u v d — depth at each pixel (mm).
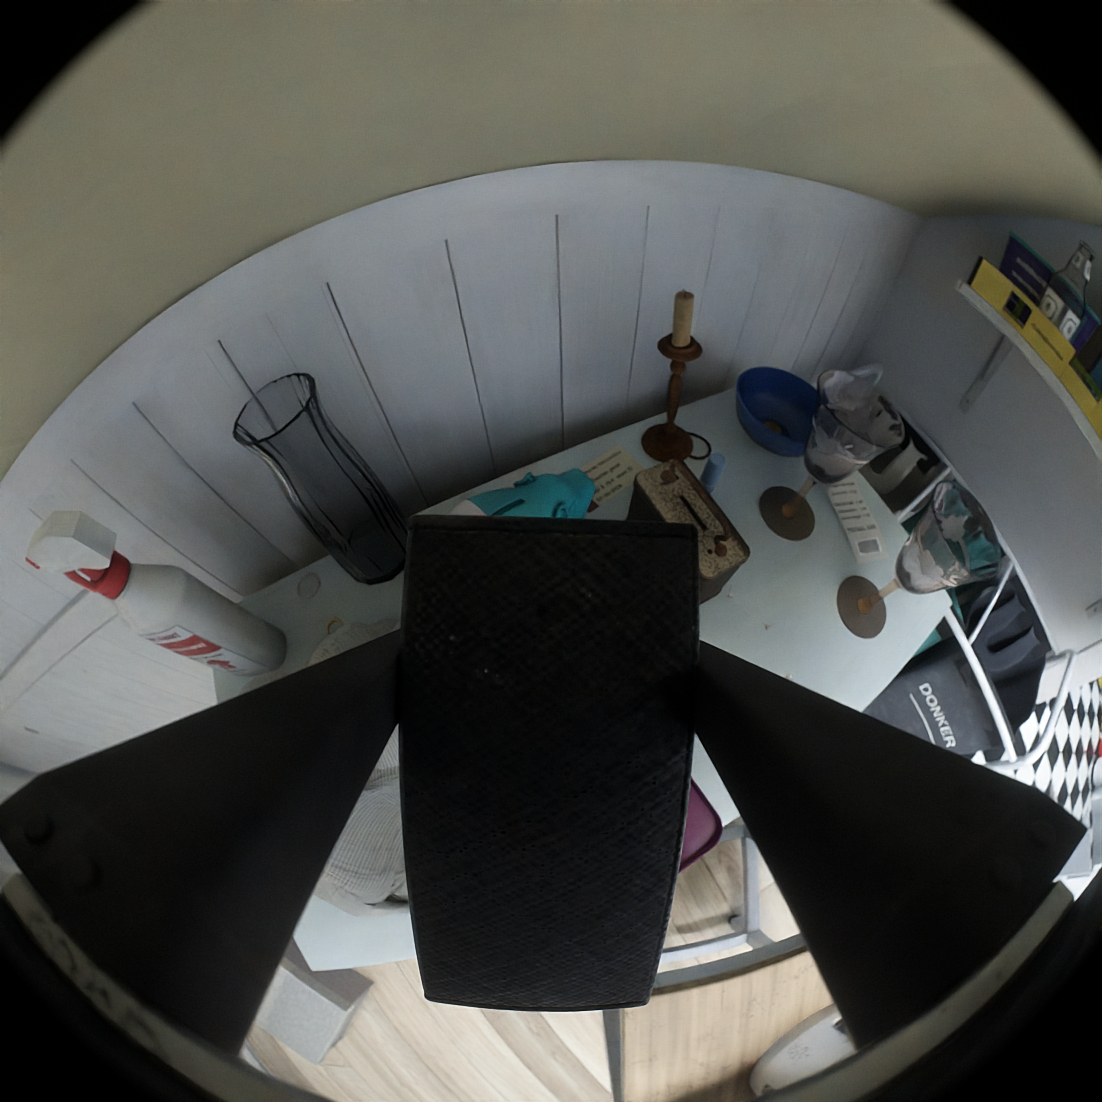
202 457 276
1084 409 148
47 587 226
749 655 336
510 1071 473
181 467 268
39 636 238
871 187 257
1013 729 333
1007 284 189
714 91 122
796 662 328
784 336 513
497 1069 477
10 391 76
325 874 163
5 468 119
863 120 116
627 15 61
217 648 269
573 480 351
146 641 372
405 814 68
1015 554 440
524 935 62
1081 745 559
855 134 142
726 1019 162
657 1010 179
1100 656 218
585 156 208
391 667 72
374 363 304
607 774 69
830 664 323
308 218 170
